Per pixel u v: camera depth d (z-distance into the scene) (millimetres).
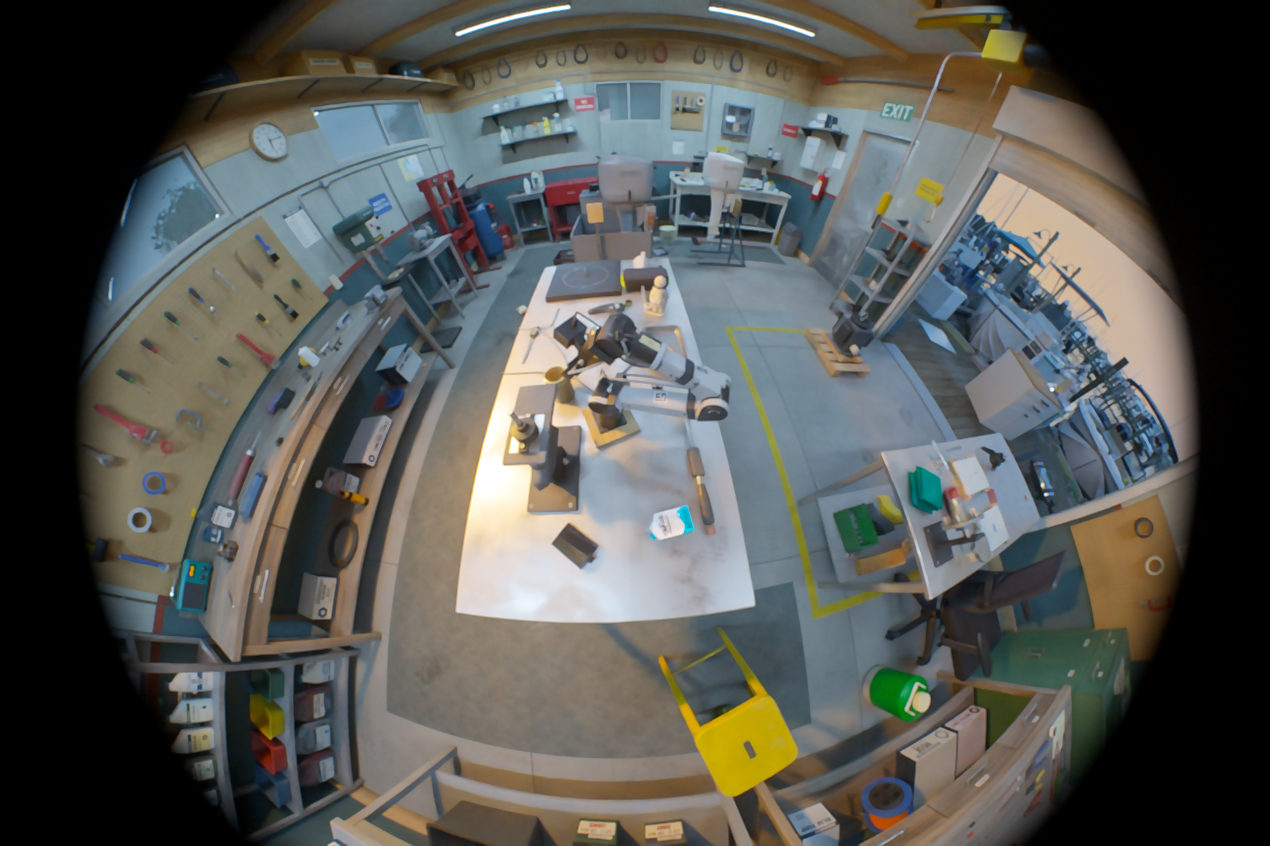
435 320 2468
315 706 497
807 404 1819
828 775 501
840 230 2435
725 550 559
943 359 2228
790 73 1528
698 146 2657
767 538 1337
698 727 500
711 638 1086
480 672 968
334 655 726
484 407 1848
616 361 874
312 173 665
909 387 1941
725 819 475
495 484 649
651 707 917
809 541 1310
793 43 1009
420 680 893
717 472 661
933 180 1021
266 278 638
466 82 1480
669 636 1101
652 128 2438
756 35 1026
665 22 1011
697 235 3631
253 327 630
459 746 727
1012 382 1304
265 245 550
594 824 466
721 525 590
